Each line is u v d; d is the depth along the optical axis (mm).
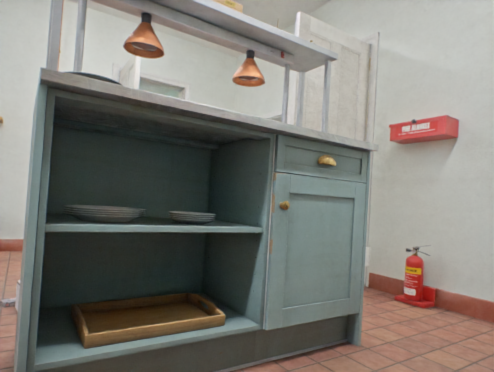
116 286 1448
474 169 2184
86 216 1035
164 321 1231
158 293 1548
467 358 1499
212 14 1415
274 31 1542
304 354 1439
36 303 884
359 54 2844
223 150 1593
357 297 1548
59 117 1256
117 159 1445
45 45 3518
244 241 1396
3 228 3340
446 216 2307
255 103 4325
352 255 1526
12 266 2717
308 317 1384
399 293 2532
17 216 3402
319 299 1428
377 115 2813
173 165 1581
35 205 864
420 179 2474
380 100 2799
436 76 2428
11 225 3375
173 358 1138
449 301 2240
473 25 2247
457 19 2334
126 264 1470
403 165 2592
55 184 1320
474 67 2225
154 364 1103
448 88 2353
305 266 1383
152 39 1303
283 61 1720
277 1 3409
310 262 1397
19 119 3403
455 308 2207
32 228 860
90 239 1390
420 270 2302
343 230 1504
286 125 1258
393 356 1473
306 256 1385
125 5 1300
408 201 2539
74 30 3663
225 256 1514
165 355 1122
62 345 1004
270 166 1295
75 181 1358
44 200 891
